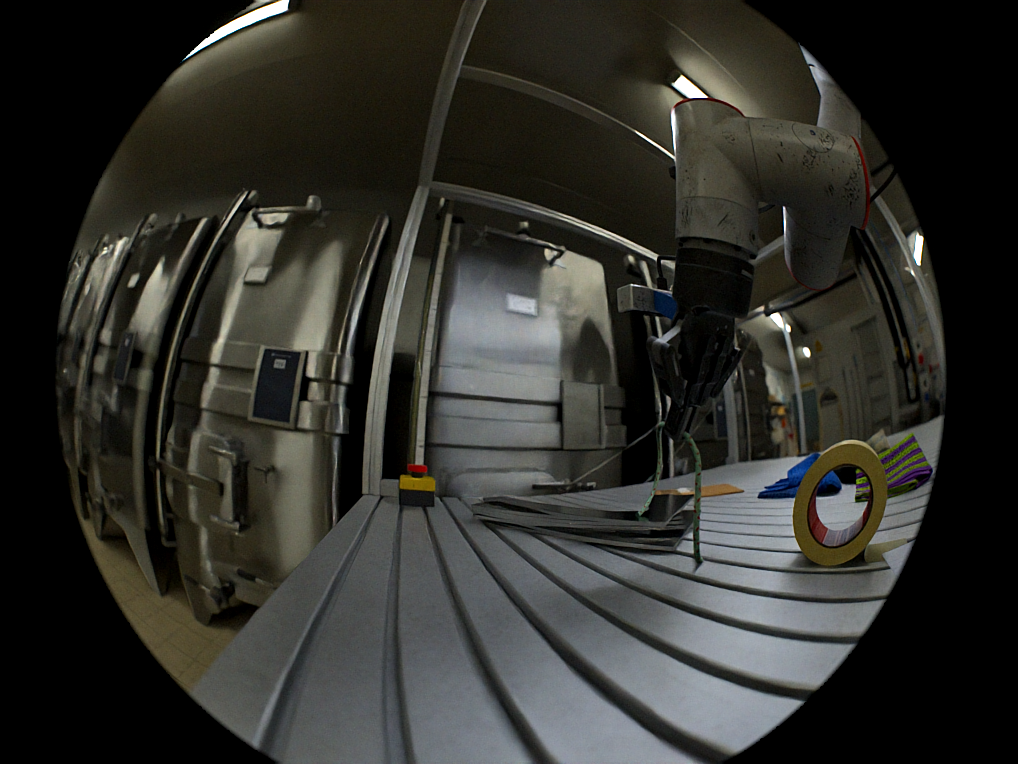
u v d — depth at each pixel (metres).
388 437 2.398
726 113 0.097
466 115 1.299
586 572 0.205
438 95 0.453
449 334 1.008
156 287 0.552
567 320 1.196
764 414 1.720
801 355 4.609
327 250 0.924
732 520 0.258
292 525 0.663
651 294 0.251
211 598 0.339
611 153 1.515
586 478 1.042
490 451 0.951
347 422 0.834
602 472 1.071
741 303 0.157
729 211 0.134
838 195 0.051
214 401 0.631
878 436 0.134
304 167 1.465
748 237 0.136
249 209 0.854
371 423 0.570
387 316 0.640
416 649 0.093
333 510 0.740
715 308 0.166
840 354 1.602
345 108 1.071
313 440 0.766
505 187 1.960
